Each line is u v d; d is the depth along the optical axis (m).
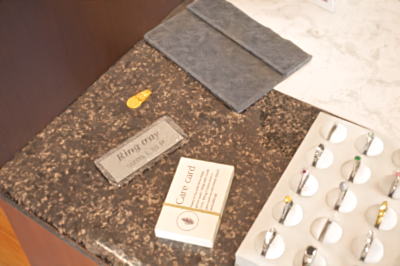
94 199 0.585
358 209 0.523
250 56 0.704
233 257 0.531
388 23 0.733
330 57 0.699
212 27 0.745
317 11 0.760
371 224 0.510
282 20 0.752
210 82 0.680
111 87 0.693
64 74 1.860
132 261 0.536
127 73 0.707
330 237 0.501
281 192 0.541
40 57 1.746
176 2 2.241
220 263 0.528
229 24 0.741
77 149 0.631
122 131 0.644
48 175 0.610
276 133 0.626
